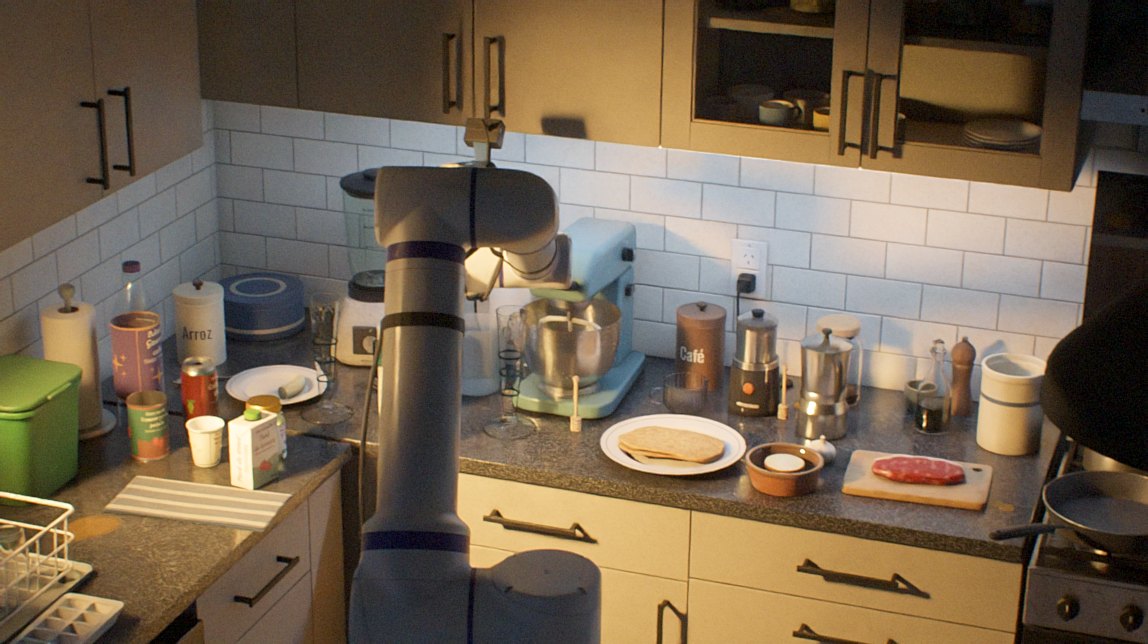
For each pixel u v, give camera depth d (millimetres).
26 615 3268
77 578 3386
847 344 3911
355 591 2907
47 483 3667
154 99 3605
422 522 2919
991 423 3883
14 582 3210
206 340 4236
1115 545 3495
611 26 3768
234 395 4070
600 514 3821
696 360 4146
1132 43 3552
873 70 3631
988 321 4067
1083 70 3517
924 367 4145
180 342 4250
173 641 3372
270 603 3714
